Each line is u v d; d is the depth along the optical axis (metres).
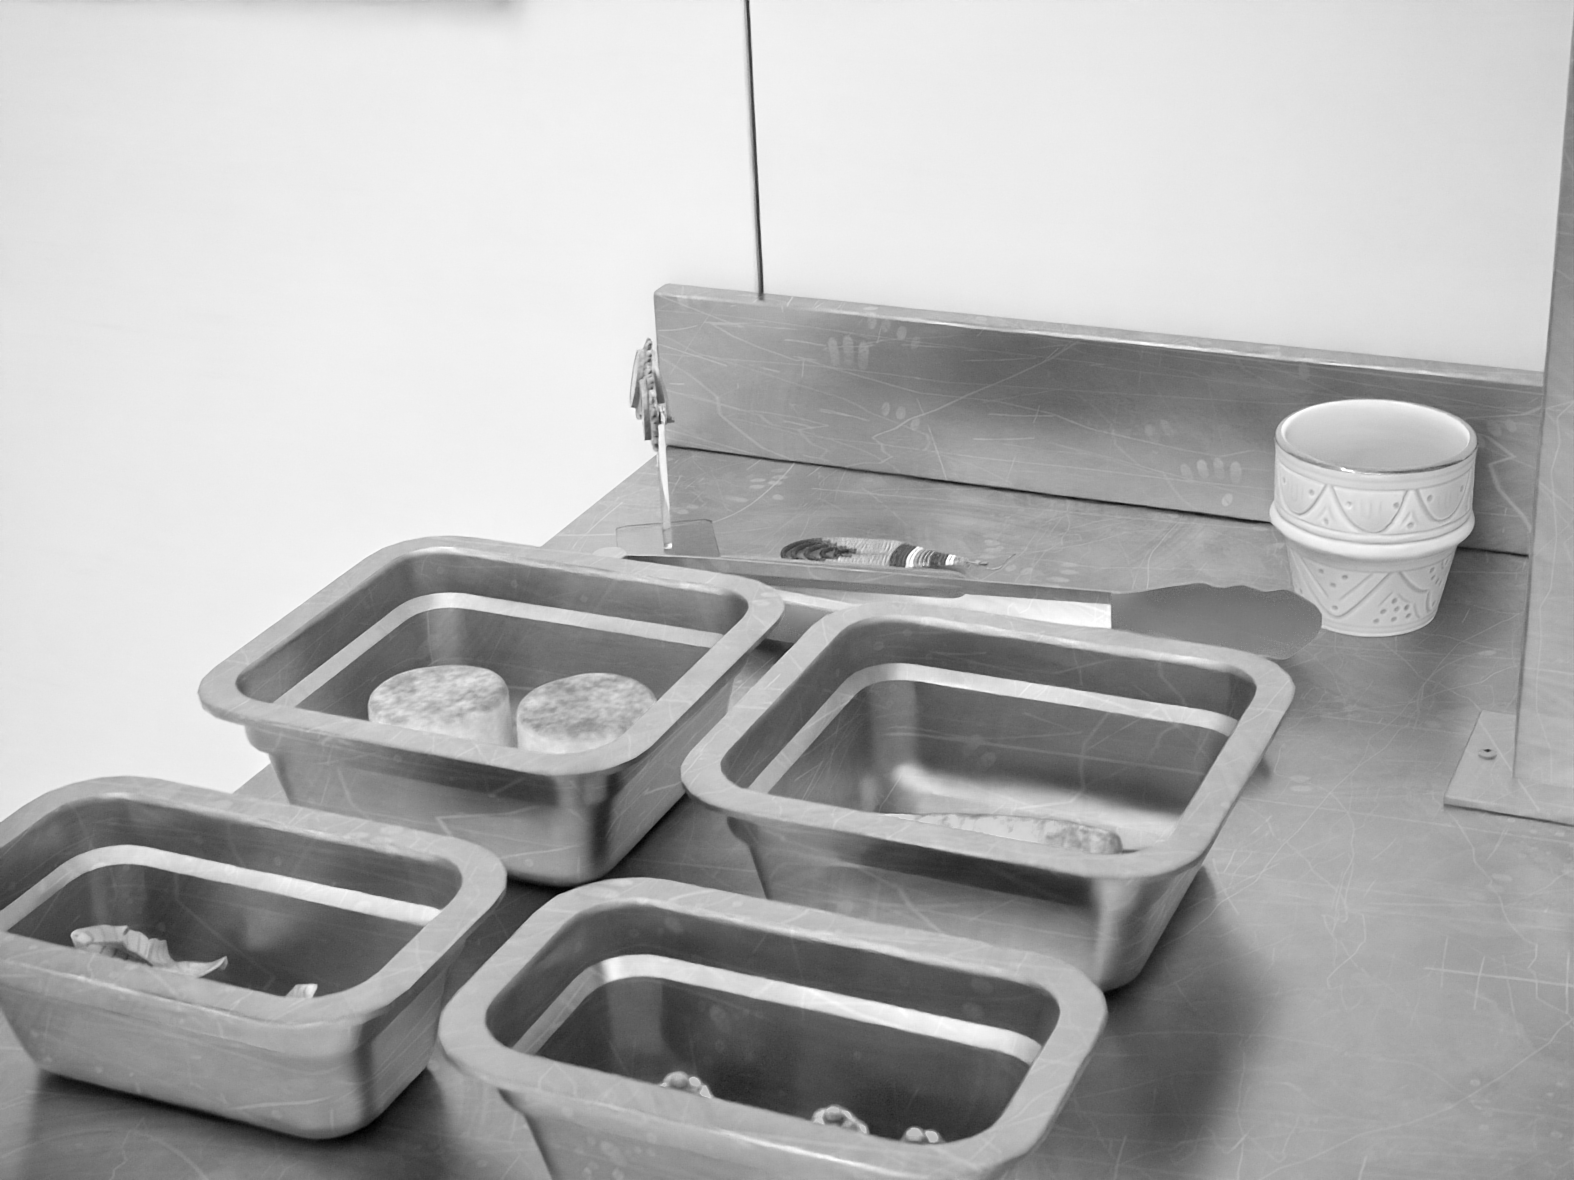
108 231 1.402
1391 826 0.929
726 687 0.967
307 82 1.311
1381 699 1.016
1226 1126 0.776
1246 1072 0.800
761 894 0.906
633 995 0.788
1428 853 0.911
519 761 0.865
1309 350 1.143
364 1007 0.737
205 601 1.480
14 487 1.506
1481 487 1.125
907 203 1.201
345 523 1.415
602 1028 0.785
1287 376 1.141
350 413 1.383
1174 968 0.853
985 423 1.211
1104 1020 0.716
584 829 0.891
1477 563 1.125
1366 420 1.094
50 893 0.845
